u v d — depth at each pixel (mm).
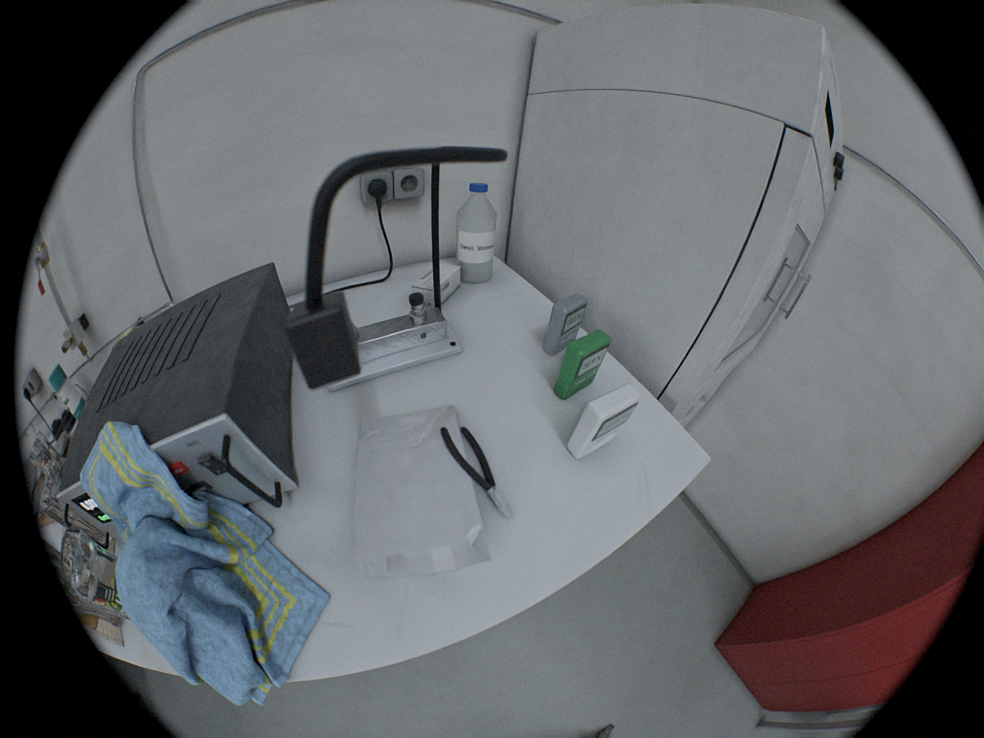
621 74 269
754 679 393
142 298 250
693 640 687
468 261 582
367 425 332
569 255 574
